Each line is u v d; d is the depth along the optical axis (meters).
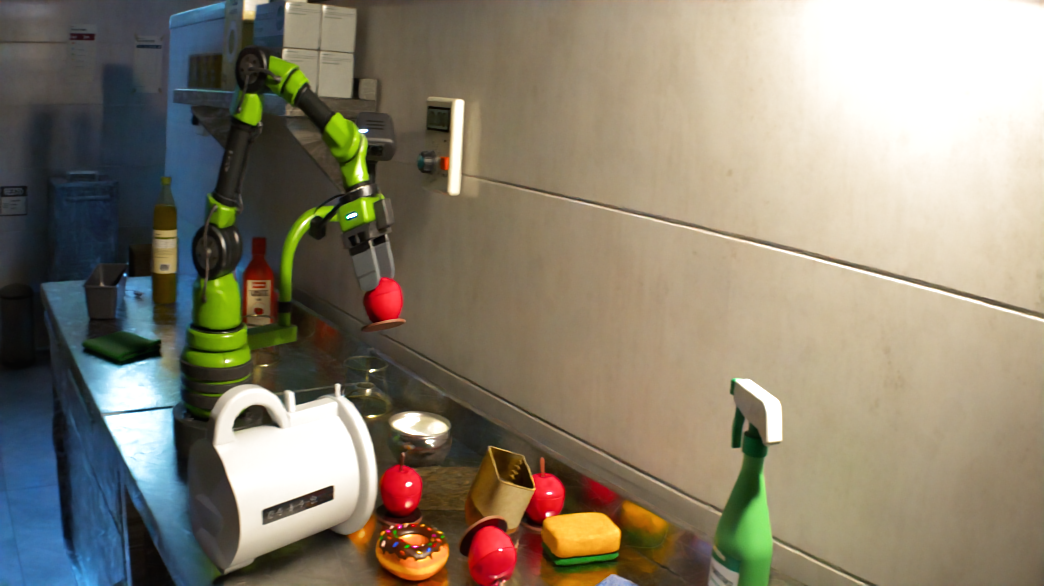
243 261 2.711
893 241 1.006
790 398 1.138
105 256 4.737
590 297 1.442
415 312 1.871
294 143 2.356
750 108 1.173
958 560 0.936
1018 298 0.873
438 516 1.338
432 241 1.808
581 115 1.442
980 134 0.903
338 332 2.032
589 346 1.448
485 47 1.643
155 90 5.234
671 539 1.232
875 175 1.022
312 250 2.277
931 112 0.954
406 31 1.868
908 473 0.995
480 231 1.675
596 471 1.444
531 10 1.533
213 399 1.410
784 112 1.128
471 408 1.618
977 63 0.900
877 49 1.009
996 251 0.894
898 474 1.007
